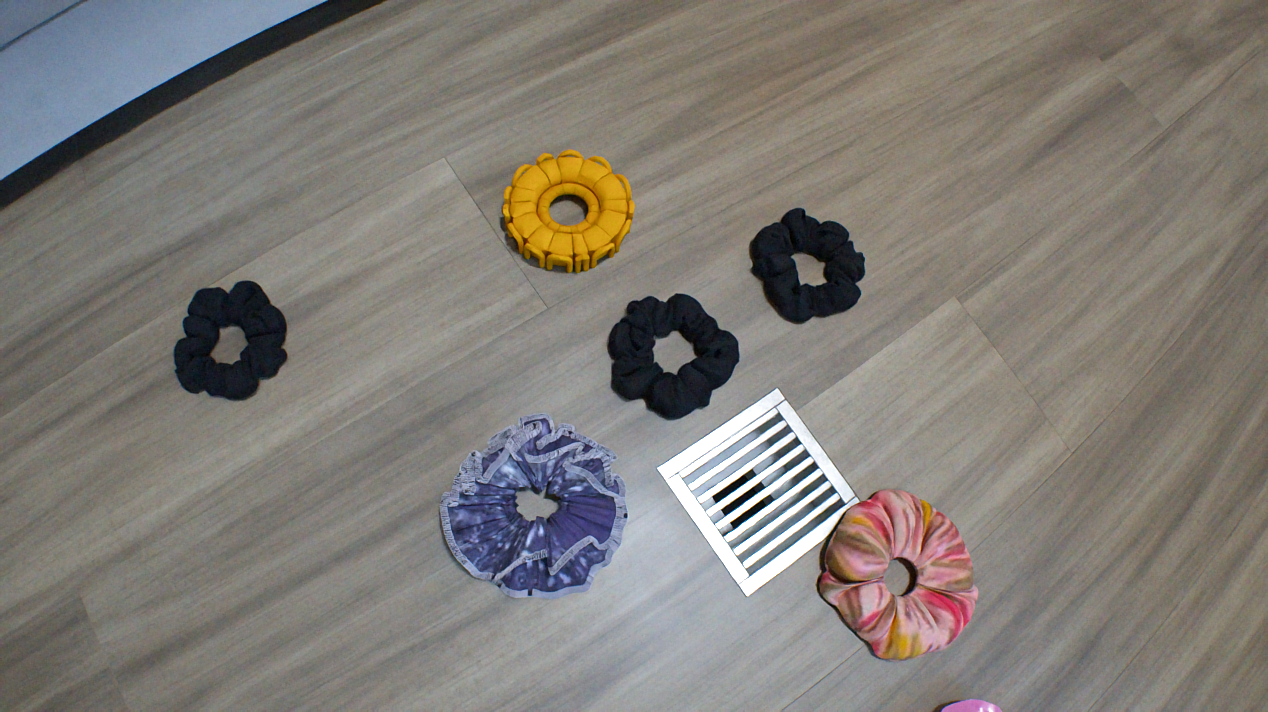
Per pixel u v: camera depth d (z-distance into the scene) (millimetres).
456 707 464
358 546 499
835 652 491
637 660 483
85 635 455
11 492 487
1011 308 602
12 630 450
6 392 516
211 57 651
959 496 538
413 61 657
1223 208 674
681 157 633
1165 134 705
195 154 608
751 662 486
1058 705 480
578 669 479
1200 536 534
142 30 524
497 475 494
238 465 512
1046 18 754
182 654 459
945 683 485
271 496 506
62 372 527
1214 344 607
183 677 453
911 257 612
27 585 463
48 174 594
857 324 585
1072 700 481
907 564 517
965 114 680
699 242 603
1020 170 660
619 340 546
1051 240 633
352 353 550
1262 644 499
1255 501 549
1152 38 769
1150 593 515
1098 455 557
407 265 579
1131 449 561
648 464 534
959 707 461
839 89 677
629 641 488
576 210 606
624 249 596
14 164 538
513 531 495
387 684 466
